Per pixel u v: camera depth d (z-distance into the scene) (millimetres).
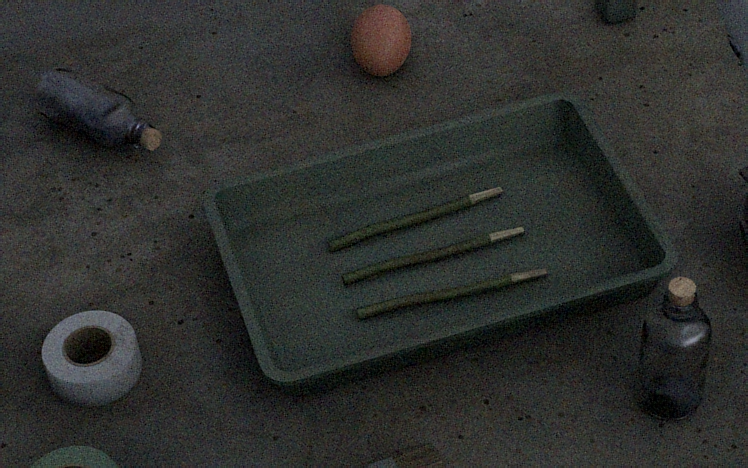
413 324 1005
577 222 1057
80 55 1214
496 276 1028
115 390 976
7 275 1061
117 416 974
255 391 981
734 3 251
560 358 984
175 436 961
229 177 1112
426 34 1206
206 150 1133
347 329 1005
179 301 1036
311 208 1080
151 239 1076
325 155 1071
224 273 1050
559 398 963
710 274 1024
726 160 1094
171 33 1225
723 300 1008
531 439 944
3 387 995
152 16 1363
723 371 970
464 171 1096
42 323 1030
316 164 1066
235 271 1003
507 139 1101
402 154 1082
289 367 987
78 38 1228
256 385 984
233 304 1031
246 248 1059
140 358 995
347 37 1209
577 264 1031
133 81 1189
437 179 1093
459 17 1218
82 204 1103
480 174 1094
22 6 1314
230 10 1241
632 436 941
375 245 1054
